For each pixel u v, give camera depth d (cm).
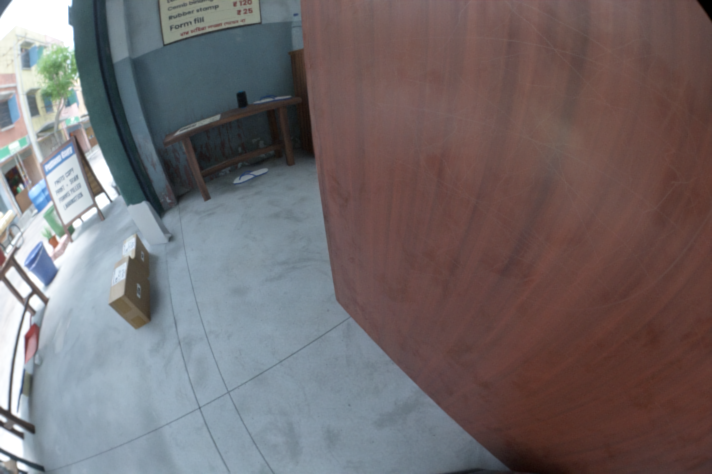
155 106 93.8
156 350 59.1
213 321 69.1
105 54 46.8
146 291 73.8
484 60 13.1
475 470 30.0
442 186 23.6
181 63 88.7
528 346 21.9
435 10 13.0
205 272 84.9
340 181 39.8
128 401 43.9
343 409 51.1
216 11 78.7
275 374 57.6
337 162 37.7
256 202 119.9
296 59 121.4
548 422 21.5
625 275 10.6
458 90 16.5
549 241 16.1
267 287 79.5
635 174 7.8
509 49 11.0
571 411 17.7
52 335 51.0
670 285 6.7
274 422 48.0
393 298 43.7
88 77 46.9
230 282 81.2
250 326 68.4
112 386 45.7
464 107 17.1
